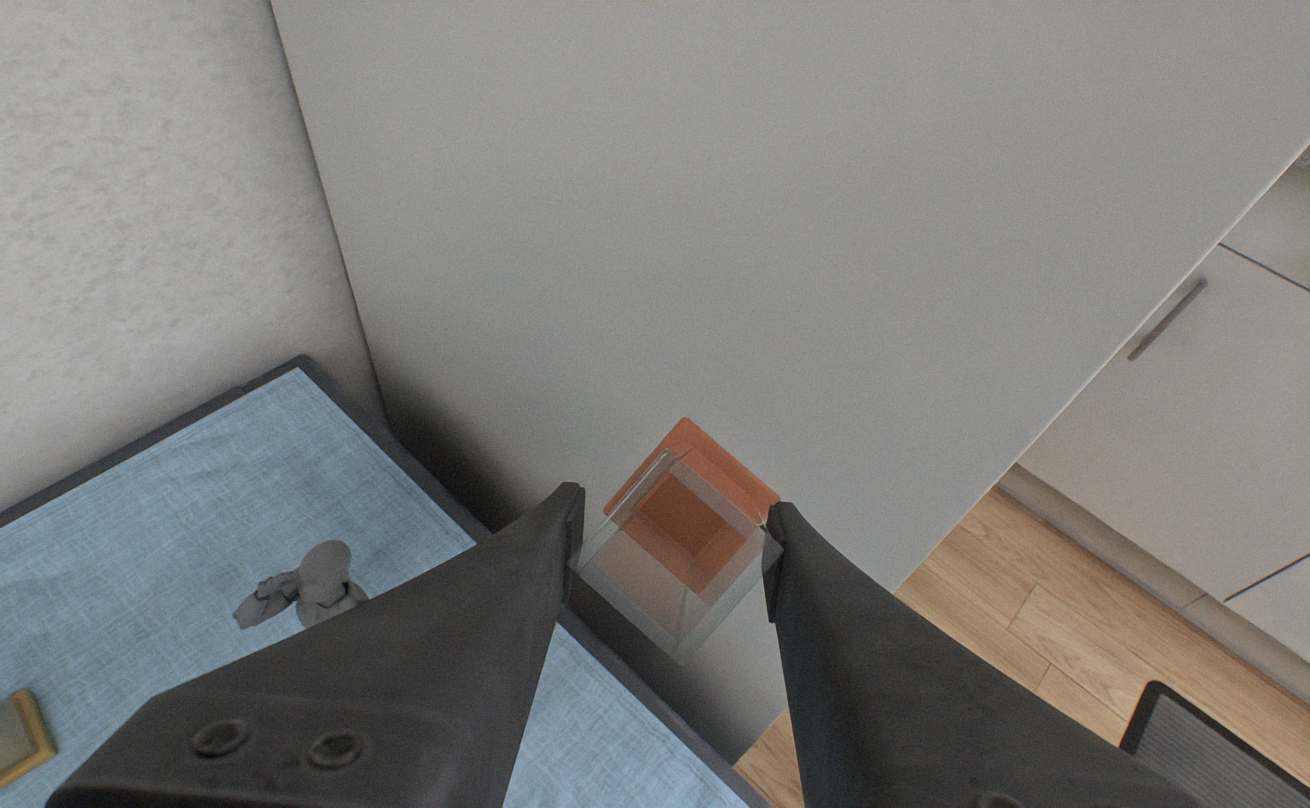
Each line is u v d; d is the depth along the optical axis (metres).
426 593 0.097
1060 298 0.162
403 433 0.580
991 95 0.148
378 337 0.491
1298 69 0.116
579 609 0.524
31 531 0.381
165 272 0.383
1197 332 1.139
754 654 0.369
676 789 0.346
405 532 0.406
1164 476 1.307
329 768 0.066
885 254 0.186
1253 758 1.354
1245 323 1.088
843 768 0.079
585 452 0.371
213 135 0.359
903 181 0.171
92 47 0.301
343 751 0.067
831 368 0.221
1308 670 1.399
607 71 0.216
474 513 0.569
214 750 0.066
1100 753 0.076
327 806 0.062
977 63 0.147
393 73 0.296
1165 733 1.359
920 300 0.186
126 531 0.387
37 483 0.402
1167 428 1.255
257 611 0.248
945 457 0.210
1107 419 1.320
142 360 0.404
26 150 0.306
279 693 0.074
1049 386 0.175
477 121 0.275
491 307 0.353
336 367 0.519
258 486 0.412
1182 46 0.124
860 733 0.078
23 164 0.308
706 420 0.282
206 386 0.446
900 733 0.077
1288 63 0.116
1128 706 1.388
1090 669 1.423
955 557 1.535
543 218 0.281
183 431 0.426
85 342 0.374
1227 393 1.159
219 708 0.072
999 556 1.549
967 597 1.483
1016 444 0.191
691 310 0.251
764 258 0.215
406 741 0.070
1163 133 0.132
